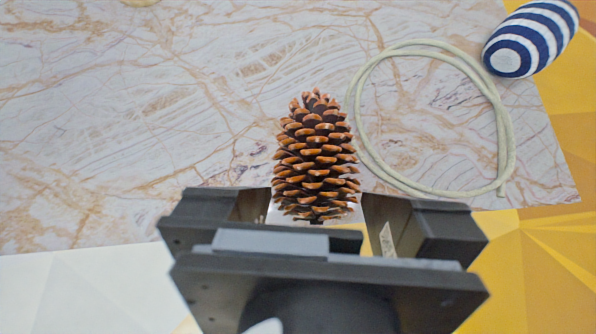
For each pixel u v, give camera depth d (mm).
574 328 210
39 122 257
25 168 243
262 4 302
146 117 259
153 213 232
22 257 223
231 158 248
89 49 282
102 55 280
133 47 283
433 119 261
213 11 298
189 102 264
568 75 279
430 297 71
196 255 74
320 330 62
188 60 279
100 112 260
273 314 69
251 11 299
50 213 232
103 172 243
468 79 275
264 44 285
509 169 233
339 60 280
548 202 238
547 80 277
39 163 245
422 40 281
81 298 214
